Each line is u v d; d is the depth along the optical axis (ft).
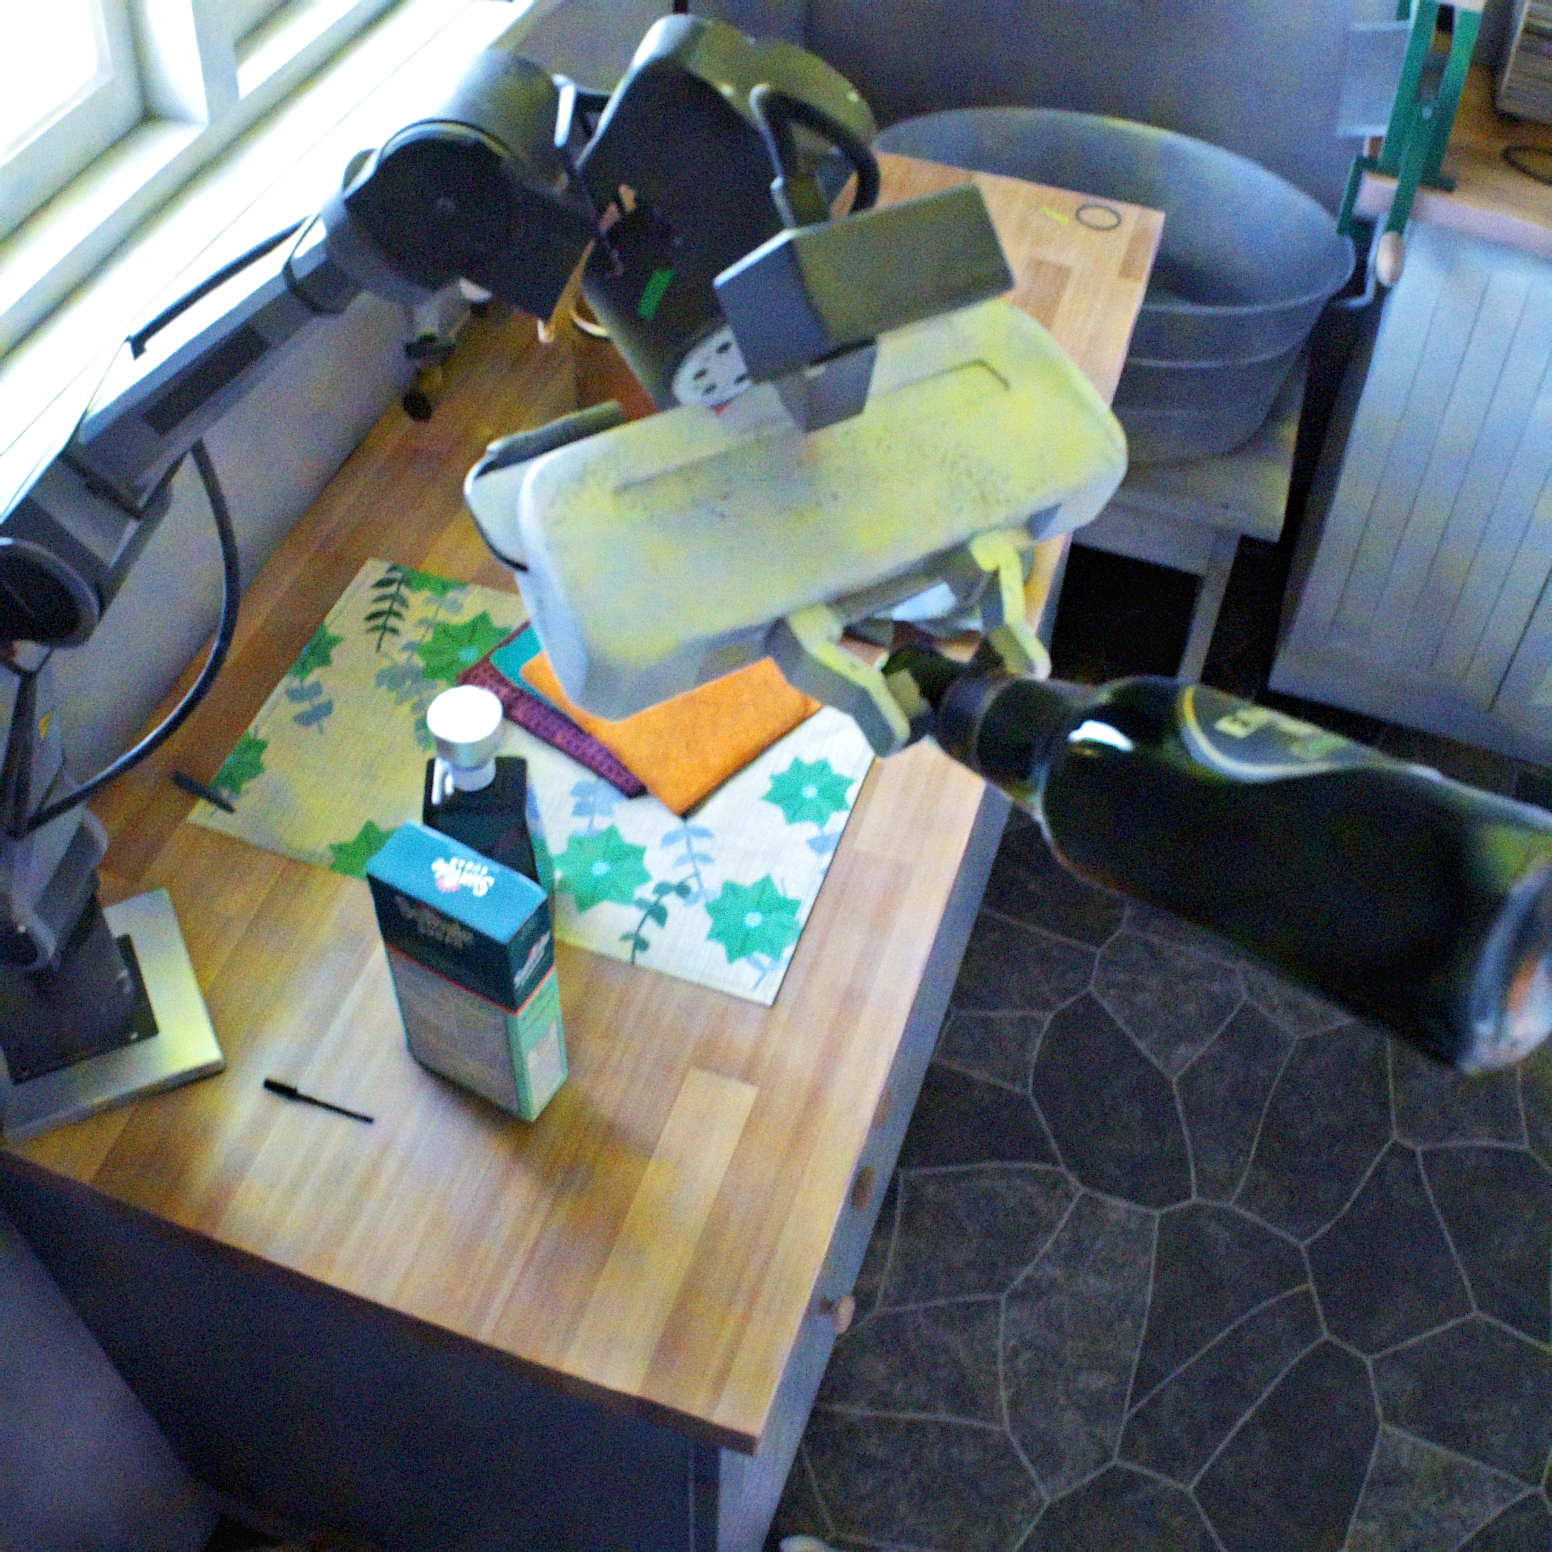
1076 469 1.797
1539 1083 6.660
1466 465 6.694
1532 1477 5.543
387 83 4.109
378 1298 2.976
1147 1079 6.670
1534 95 6.273
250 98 3.919
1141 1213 6.278
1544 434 6.463
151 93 3.773
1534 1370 5.822
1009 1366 5.867
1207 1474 5.593
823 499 1.701
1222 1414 5.742
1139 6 6.996
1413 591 7.216
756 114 1.617
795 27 7.436
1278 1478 5.577
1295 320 6.500
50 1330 4.056
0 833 2.348
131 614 3.717
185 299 2.150
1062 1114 6.561
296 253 1.875
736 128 1.619
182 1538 5.115
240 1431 4.409
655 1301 2.996
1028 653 1.712
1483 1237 6.197
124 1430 4.570
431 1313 2.962
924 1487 5.566
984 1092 6.621
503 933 2.814
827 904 3.594
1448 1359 5.864
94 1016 3.184
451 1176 3.148
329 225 1.804
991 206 5.467
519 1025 2.984
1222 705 1.408
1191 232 7.387
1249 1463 5.617
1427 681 7.525
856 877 3.642
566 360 4.828
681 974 3.462
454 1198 3.117
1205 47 7.026
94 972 3.121
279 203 3.715
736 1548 4.184
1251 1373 5.845
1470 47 5.439
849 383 1.678
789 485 1.699
